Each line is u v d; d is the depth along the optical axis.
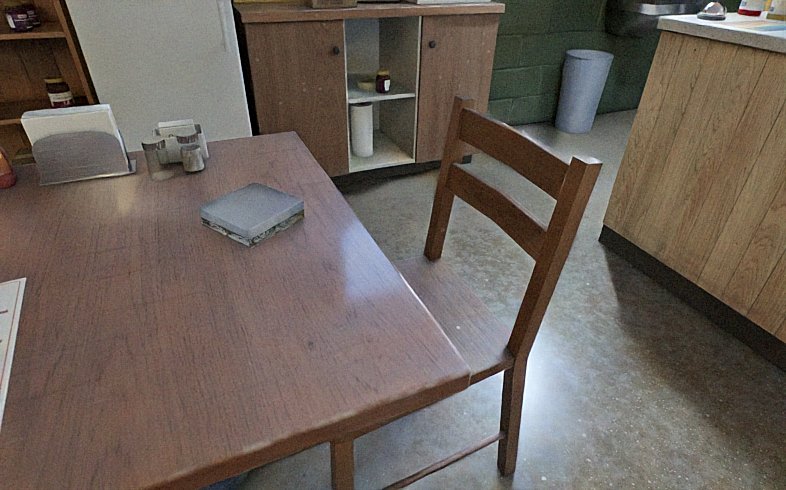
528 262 1.929
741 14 1.628
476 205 0.980
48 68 2.099
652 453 1.219
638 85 3.608
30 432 0.406
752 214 1.452
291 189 0.802
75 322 0.520
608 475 1.167
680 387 1.402
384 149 2.640
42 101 2.118
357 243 0.665
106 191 0.782
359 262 0.626
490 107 3.174
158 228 0.688
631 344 1.548
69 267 0.604
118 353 0.483
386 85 2.293
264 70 1.973
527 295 0.837
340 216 0.728
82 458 0.387
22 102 2.100
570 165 0.714
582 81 3.032
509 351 0.900
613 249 2.004
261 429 0.413
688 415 1.320
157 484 0.373
